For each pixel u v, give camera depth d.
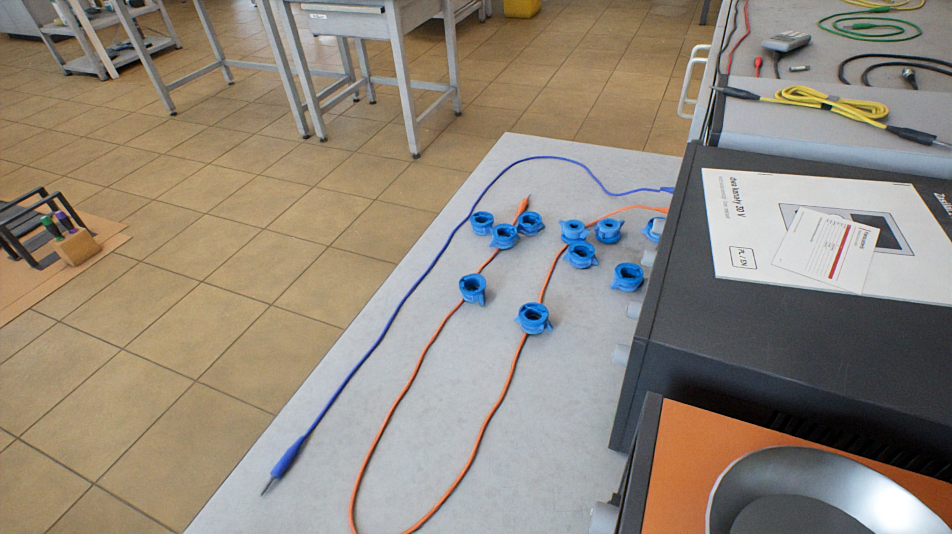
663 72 2.938
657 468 0.267
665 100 2.661
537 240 0.650
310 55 3.617
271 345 1.559
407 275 0.617
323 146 2.542
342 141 2.564
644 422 0.287
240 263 1.875
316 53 3.641
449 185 2.179
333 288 1.735
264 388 1.438
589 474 0.416
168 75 3.510
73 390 1.484
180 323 1.660
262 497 0.421
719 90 0.569
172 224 2.104
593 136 2.417
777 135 0.491
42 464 1.307
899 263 0.352
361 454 0.443
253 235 2.003
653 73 2.938
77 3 3.225
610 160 0.786
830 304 0.331
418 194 2.143
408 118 2.238
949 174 0.451
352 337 0.547
